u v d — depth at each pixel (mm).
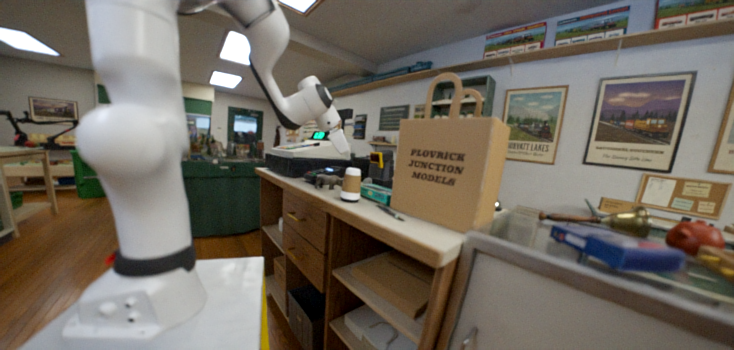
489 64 2145
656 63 1274
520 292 370
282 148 1219
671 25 1140
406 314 554
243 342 332
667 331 225
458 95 474
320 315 1188
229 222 2202
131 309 303
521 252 351
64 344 260
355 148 4103
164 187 297
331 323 780
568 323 311
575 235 344
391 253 847
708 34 1047
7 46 2868
